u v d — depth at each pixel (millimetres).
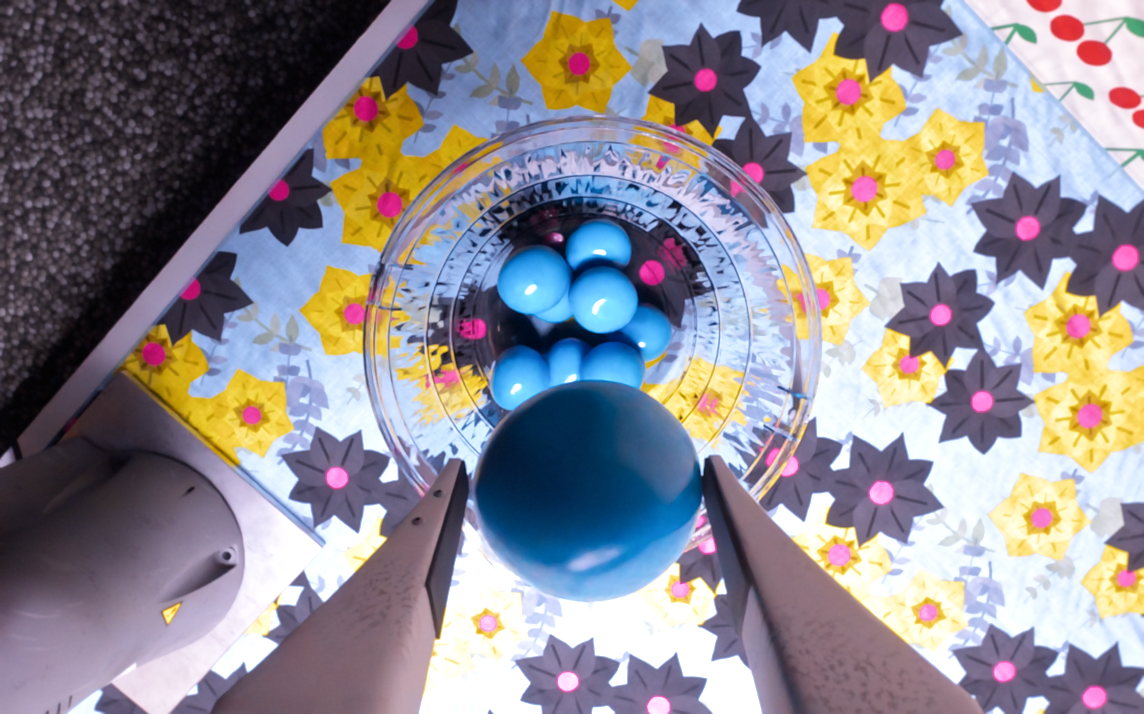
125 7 1343
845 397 674
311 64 1352
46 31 1350
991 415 675
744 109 641
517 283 533
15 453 667
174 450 676
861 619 118
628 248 606
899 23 630
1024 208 649
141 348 675
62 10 1344
